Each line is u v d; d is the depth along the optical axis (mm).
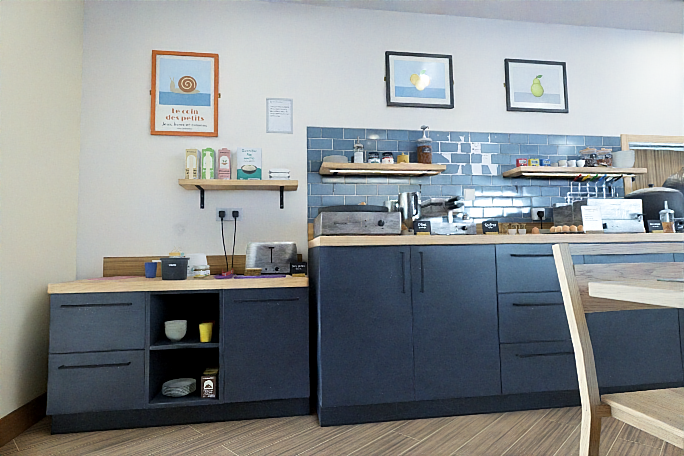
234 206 2566
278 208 2607
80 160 2449
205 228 2529
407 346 1926
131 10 2561
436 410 1974
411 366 1921
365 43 2781
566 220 2478
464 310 1982
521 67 2935
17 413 1841
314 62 2716
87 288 1852
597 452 954
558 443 1687
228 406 1973
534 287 2047
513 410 2030
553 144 2935
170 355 2261
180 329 1990
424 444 1697
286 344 1988
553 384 2023
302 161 2653
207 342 1966
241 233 2560
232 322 1958
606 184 2975
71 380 1834
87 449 1701
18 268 1872
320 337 1875
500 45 2936
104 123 2486
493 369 1982
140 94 2531
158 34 2575
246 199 2581
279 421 1956
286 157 2640
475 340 1979
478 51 2906
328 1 2710
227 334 1950
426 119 2807
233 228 2555
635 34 3119
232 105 2612
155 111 2526
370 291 1919
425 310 1952
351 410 1913
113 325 1877
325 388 1854
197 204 2533
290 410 2016
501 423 1893
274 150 2631
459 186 2800
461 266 1997
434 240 1963
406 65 2802
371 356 1896
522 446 1666
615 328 2098
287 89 2674
